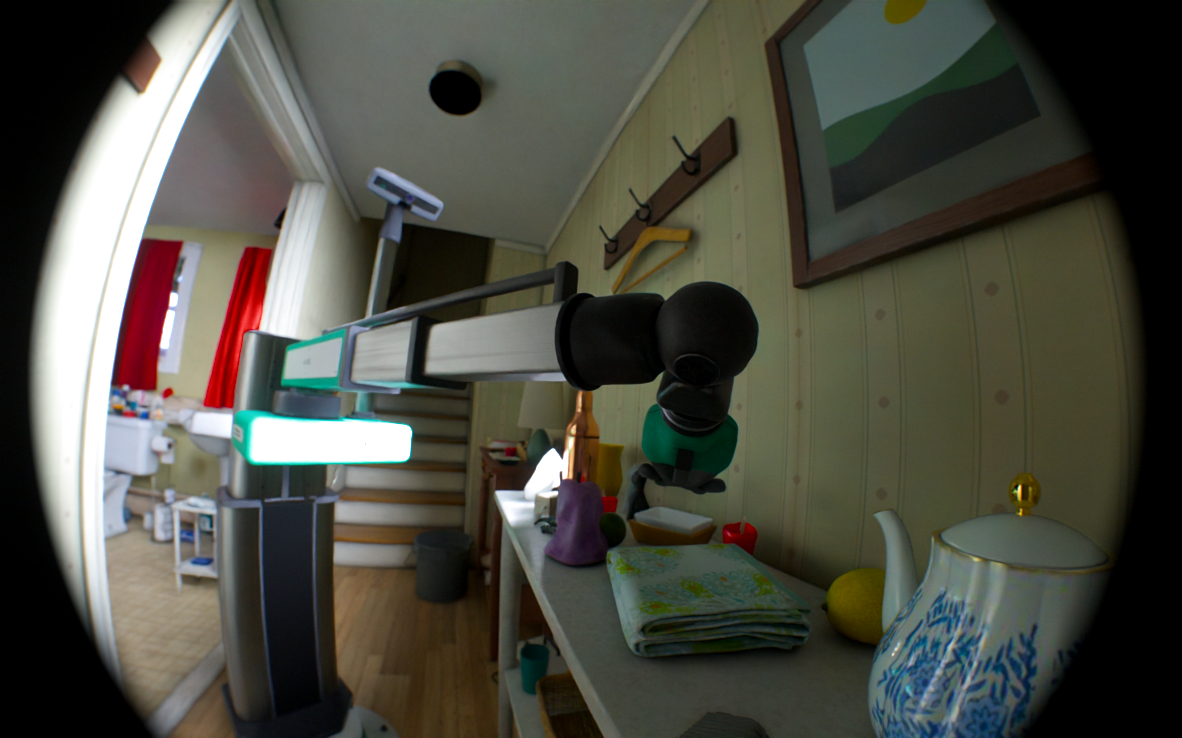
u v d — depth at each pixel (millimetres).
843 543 412
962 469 294
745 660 275
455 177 1732
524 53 1031
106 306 489
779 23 550
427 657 1250
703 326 218
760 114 612
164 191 1568
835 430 448
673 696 233
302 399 651
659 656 285
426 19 885
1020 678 95
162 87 497
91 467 466
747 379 618
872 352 407
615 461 929
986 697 101
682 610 290
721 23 728
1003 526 137
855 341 430
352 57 990
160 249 1902
